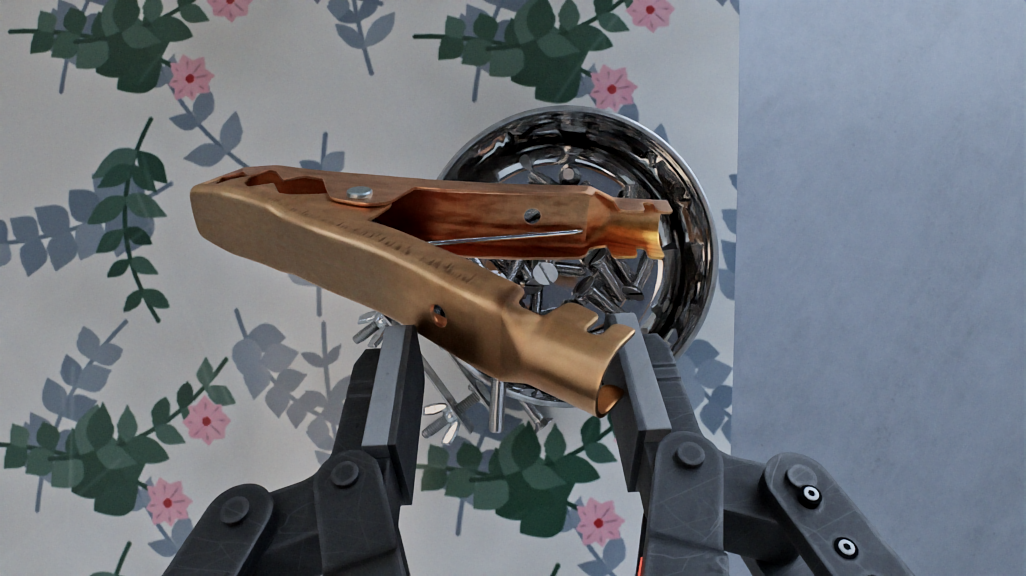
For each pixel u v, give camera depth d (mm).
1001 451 1154
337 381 357
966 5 1186
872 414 1160
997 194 1172
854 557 87
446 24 363
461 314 125
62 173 363
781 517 95
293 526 100
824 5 1189
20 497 357
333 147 362
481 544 352
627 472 122
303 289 359
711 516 93
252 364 358
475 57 362
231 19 365
